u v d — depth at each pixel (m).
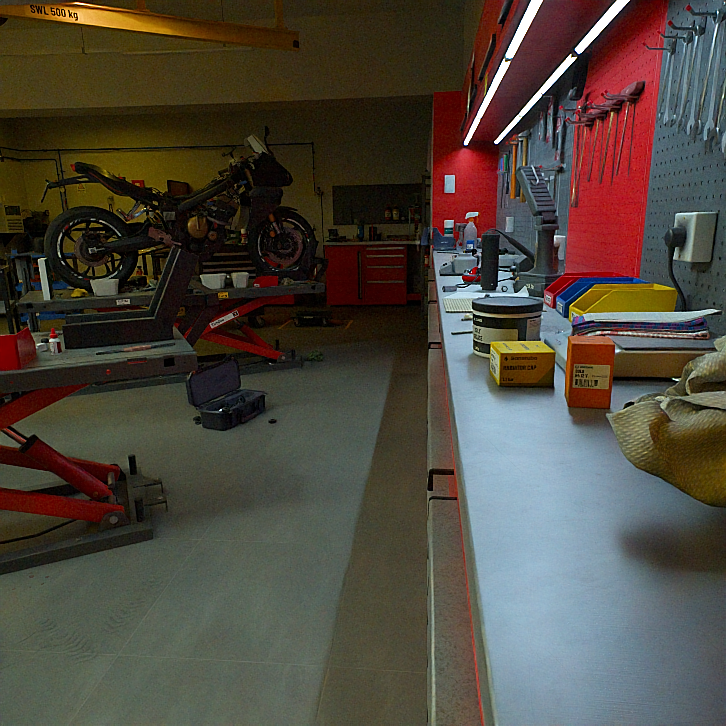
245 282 4.480
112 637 1.729
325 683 1.537
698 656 0.292
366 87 5.784
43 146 8.687
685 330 0.828
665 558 0.373
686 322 0.843
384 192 8.292
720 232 0.989
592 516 0.425
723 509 0.433
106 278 4.337
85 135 8.582
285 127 8.251
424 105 7.988
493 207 4.182
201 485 2.697
